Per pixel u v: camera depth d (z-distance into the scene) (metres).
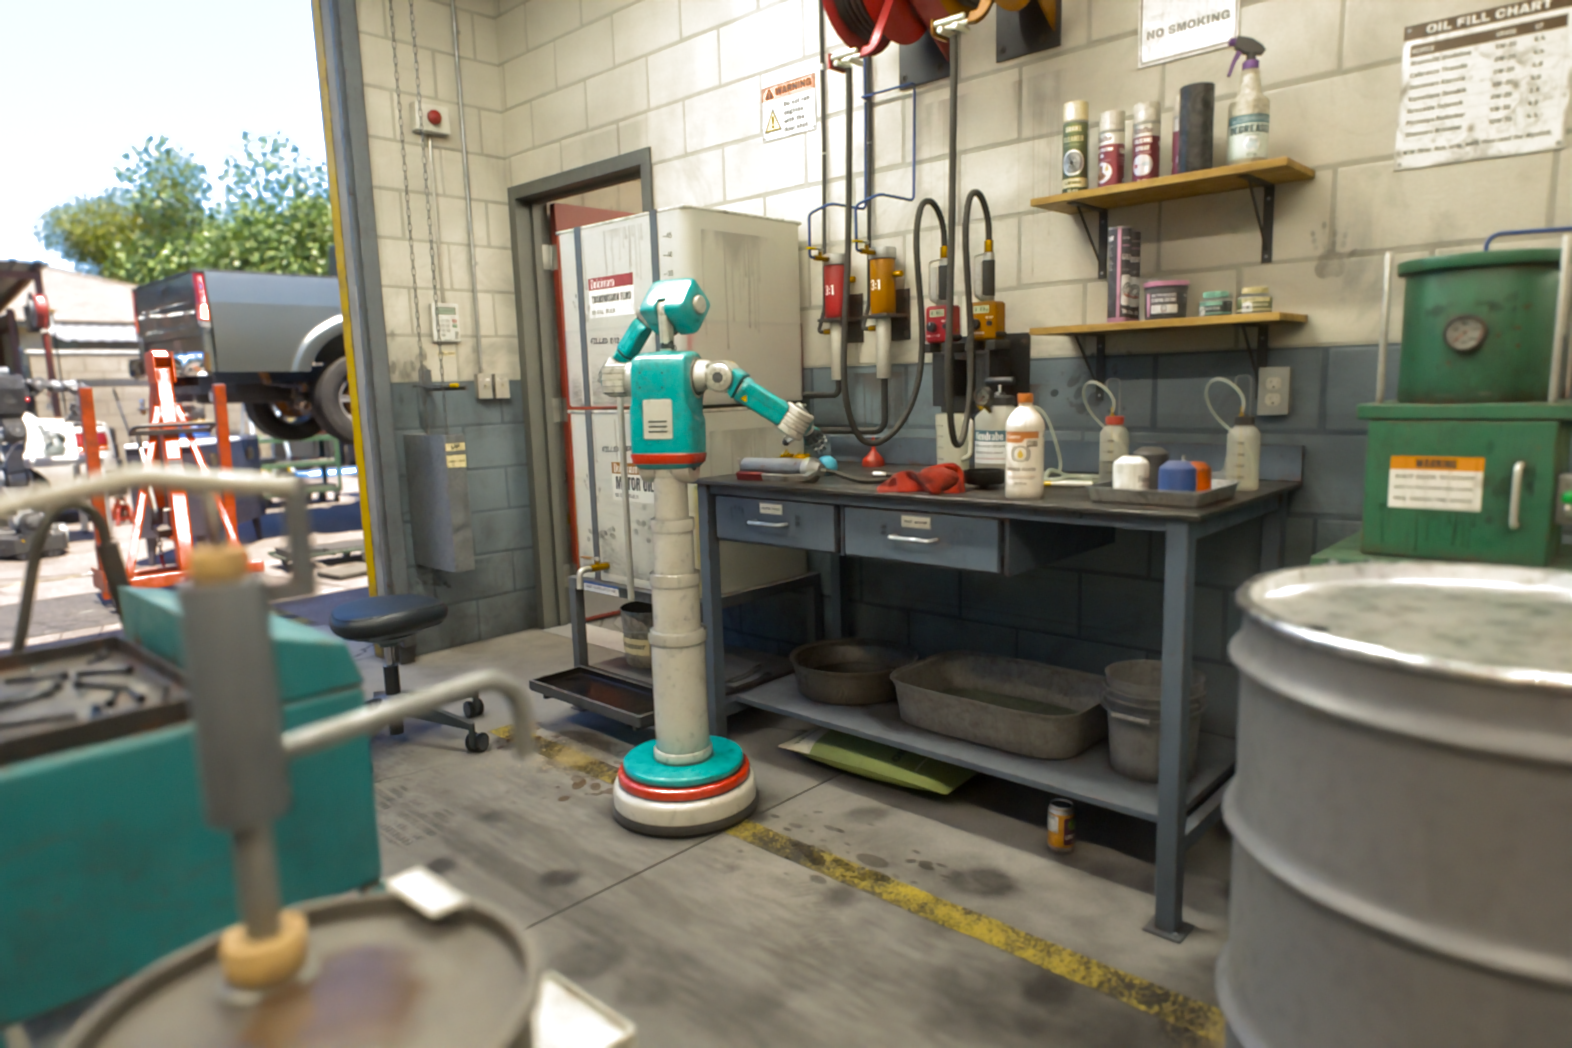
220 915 1.163
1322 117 2.227
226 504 6.018
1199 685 2.235
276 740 0.823
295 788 1.215
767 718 3.415
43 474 9.177
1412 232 2.138
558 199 4.409
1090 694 2.672
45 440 8.177
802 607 3.565
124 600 1.444
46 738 1.038
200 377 7.580
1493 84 2.006
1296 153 2.273
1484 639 1.167
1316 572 1.488
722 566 3.116
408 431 4.253
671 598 2.562
